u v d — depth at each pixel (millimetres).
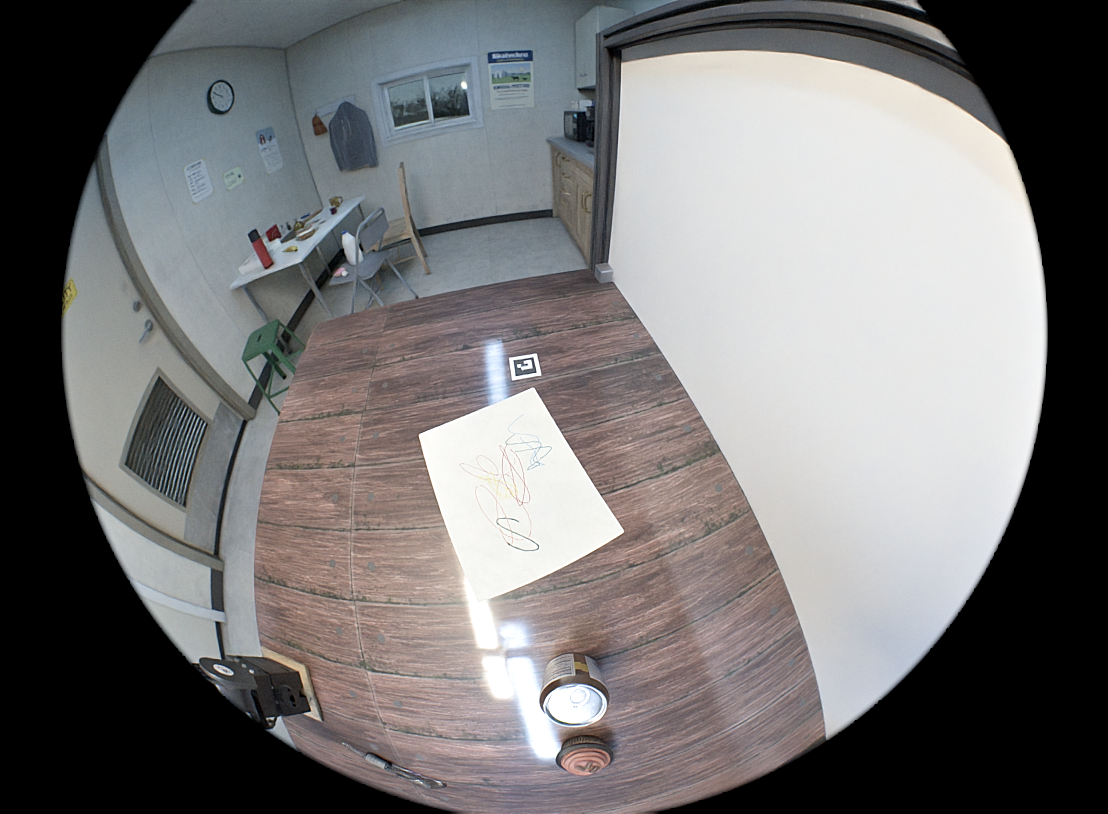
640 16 236
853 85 84
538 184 2821
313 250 2196
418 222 2804
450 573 276
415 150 2264
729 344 350
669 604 238
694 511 327
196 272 808
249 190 1213
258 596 159
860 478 150
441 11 1334
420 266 2430
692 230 377
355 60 1423
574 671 142
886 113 70
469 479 377
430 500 350
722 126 253
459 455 404
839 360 185
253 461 1013
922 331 96
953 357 66
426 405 470
